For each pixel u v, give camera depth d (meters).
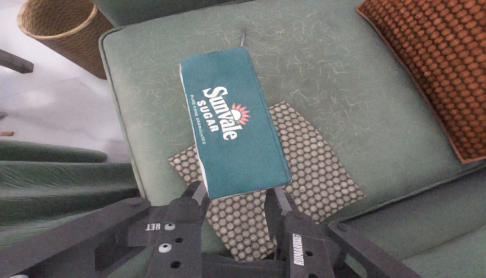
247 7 0.333
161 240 0.052
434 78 0.260
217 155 0.087
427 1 0.240
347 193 0.256
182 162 0.260
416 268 0.135
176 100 0.278
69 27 0.666
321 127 0.283
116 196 0.486
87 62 0.640
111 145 0.715
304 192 0.256
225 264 0.054
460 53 0.227
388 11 0.285
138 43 0.306
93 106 0.748
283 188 0.256
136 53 0.301
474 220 0.194
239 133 0.089
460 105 0.245
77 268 0.053
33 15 0.564
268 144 0.089
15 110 0.737
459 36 0.223
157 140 0.268
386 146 0.275
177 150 0.266
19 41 0.810
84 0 0.600
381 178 0.268
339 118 0.286
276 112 0.280
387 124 0.285
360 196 0.256
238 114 0.091
